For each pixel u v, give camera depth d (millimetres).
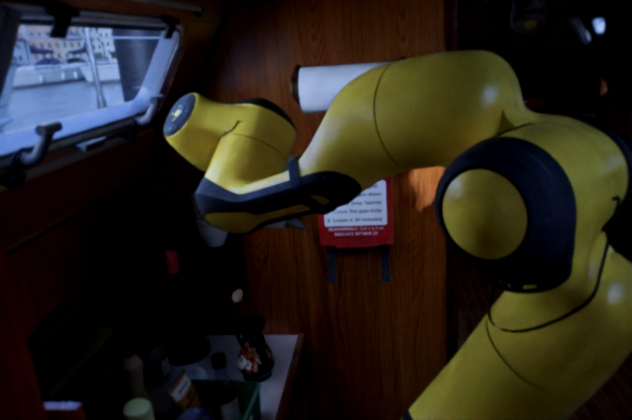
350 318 1505
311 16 1278
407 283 1452
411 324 1487
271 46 1311
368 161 537
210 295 1479
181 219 1479
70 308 1136
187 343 1462
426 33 1257
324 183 554
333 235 1384
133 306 1583
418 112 472
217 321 1562
